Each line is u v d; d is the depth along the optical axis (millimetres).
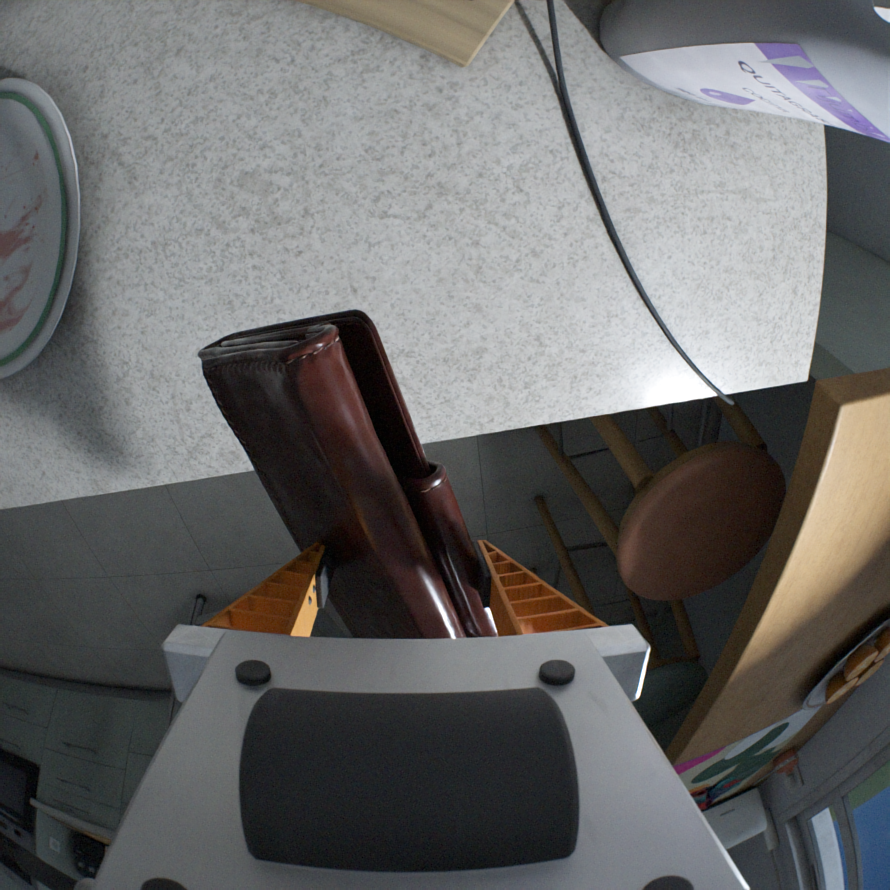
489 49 201
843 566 437
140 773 1566
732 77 136
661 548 753
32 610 1693
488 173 238
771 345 304
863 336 403
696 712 622
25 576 1575
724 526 750
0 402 267
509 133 227
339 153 225
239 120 208
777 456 1176
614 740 62
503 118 222
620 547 765
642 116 223
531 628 127
